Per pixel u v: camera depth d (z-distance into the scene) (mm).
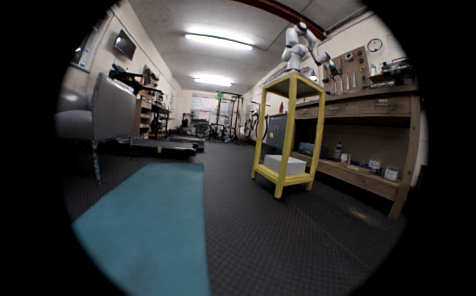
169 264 226
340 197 744
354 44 881
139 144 1219
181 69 3517
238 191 813
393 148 627
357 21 682
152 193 577
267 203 686
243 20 1487
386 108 460
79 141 358
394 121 511
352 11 661
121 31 834
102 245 167
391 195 389
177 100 5347
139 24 1197
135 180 654
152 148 1255
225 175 1093
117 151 1058
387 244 204
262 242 384
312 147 1291
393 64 287
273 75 2937
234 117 6770
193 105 6053
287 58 875
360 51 810
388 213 404
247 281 220
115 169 717
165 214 444
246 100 5645
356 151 1056
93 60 665
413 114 272
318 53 1541
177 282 177
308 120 1508
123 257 176
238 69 3455
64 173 333
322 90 759
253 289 194
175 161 1279
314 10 956
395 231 243
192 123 6190
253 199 724
